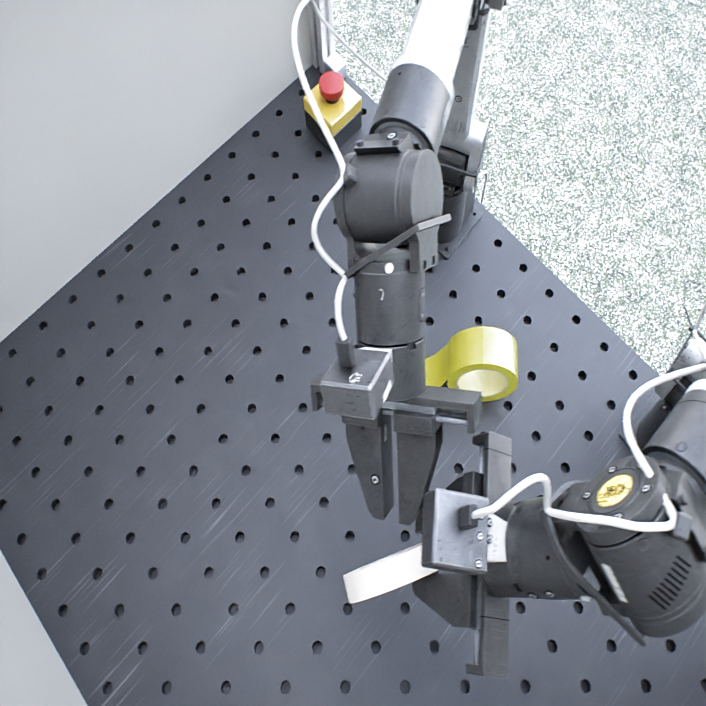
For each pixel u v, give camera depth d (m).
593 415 0.884
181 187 1.036
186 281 0.972
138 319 0.950
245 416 0.892
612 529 0.375
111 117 0.873
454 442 0.874
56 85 0.788
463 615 0.498
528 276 0.965
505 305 0.948
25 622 0.748
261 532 0.834
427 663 0.774
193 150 1.022
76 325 0.948
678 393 0.747
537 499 0.462
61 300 0.964
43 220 0.881
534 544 0.439
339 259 0.982
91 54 0.800
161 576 0.816
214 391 0.906
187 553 0.826
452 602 0.521
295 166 1.047
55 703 0.678
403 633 0.787
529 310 0.945
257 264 0.981
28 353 0.933
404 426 0.527
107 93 0.848
